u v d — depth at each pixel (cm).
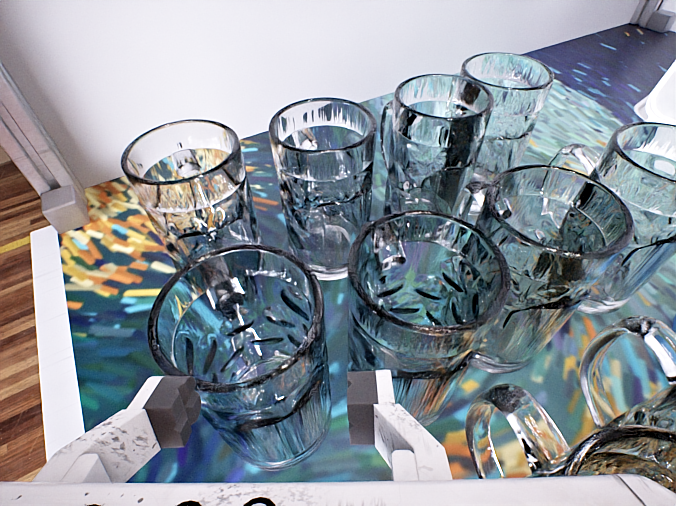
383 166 52.1
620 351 33.5
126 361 33.6
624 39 82.2
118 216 46.3
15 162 40.5
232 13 45.5
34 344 123.5
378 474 27.5
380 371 12.5
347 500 7.7
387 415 10.7
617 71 71.4
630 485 7.5
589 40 81.8
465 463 27.9
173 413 11.7
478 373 32.4
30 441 103.5
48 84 40.7
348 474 27.5
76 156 47.0
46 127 43.3
